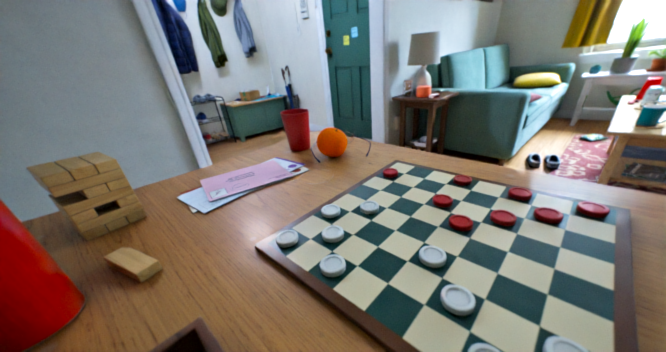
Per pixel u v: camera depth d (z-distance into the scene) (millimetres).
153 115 1066
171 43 2844
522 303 250
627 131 1480
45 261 266
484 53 2747
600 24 2783
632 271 278
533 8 3123
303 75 3397
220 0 3065
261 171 585
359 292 271
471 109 2113
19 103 846
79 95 919
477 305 250
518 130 1980
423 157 607
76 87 910
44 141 895
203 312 276
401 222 373
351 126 3164
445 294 253
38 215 933
